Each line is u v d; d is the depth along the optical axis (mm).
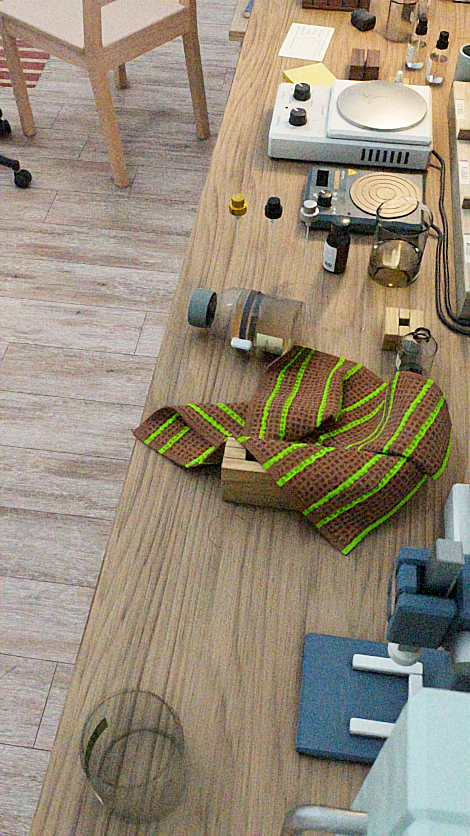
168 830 656
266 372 958
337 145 1201
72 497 1917
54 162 2769
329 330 1012
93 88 2445
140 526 835
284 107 1251
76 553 1823
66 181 2701
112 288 2372
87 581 1780
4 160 2614
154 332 2259
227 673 738
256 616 773
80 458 1988
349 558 812
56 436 2031
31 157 2787
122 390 2126
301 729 693
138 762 689
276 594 787
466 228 1060
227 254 1103
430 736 297
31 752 1553
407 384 850
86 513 1889
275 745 698
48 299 2343
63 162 2769
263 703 721
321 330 1012
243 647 753
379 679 720
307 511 802
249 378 962
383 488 793
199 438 902
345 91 1243
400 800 304
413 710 307
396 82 1351
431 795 285
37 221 2568
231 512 845
